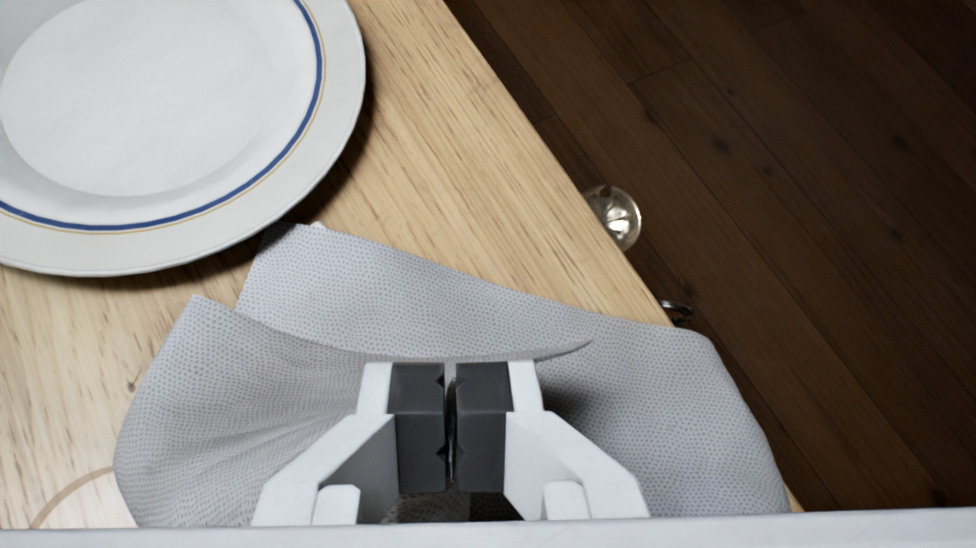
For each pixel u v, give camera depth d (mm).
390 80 333
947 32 1550
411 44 344
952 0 1603
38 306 263
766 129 1345
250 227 270
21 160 281
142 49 315
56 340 258
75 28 315
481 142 324
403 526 81
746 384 1105
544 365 277
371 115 322
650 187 1245
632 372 281
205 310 260
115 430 247
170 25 323
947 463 1094
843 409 1109
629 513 92
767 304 1174
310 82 305
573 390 274
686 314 483
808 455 1067
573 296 296
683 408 270
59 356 256
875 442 1092
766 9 1496
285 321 270
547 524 81
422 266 286
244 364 252
